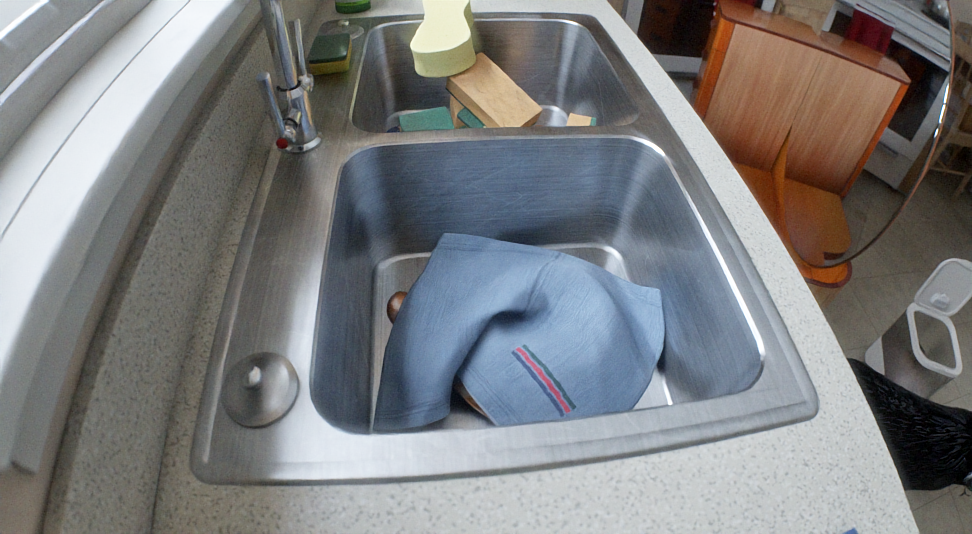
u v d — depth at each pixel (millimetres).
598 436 359
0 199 213
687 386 550
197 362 382
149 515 288
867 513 311
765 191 1952
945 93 792
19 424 150
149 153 349
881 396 855
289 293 433
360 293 598
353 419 488
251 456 332
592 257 736
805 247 1489
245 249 463
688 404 377
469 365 551
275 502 314
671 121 653
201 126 441
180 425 344
